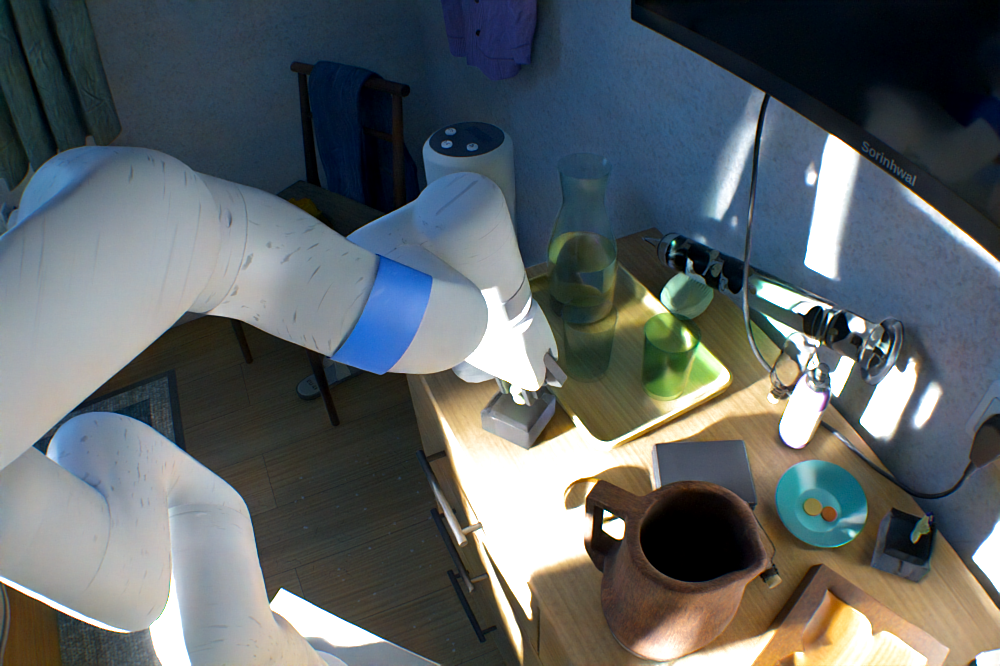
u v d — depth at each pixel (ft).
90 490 1.175
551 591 2.161
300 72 5.539
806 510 2.237
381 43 6.107
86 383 0.840
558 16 3.664
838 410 2.630
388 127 5.508
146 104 5.501
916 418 2.176
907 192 1.900
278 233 1.280
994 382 1.737
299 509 5.476
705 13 1.825
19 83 4.259
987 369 1.777
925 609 1.897
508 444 2.603
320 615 2.399
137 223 0.836
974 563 1.988
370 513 5.415
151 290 0.875
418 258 1.637
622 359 2.835
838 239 2.317
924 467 2.188
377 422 6.078
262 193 1.306
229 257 1.193
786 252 2.647
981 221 1.193
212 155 6.157
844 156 2.125
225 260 1.189
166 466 1.483
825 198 2.305
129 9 4.826
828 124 1.559
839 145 2.127
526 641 2.859
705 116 2.818
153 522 1.286
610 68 3.394
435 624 4.700
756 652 1.870
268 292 1.300
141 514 1.263
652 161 3.385
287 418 6.180
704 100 2.776
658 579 1.573
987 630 1.775
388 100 5.324
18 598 3.998
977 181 1.164
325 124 5.534
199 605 1.384
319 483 5.651
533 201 5.133
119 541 1.164
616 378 2.765
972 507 1.964
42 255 0.739
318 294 1.330
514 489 2.458
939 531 2.163
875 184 2.031
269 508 5.496
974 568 1.991
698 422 2.596
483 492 2.462
